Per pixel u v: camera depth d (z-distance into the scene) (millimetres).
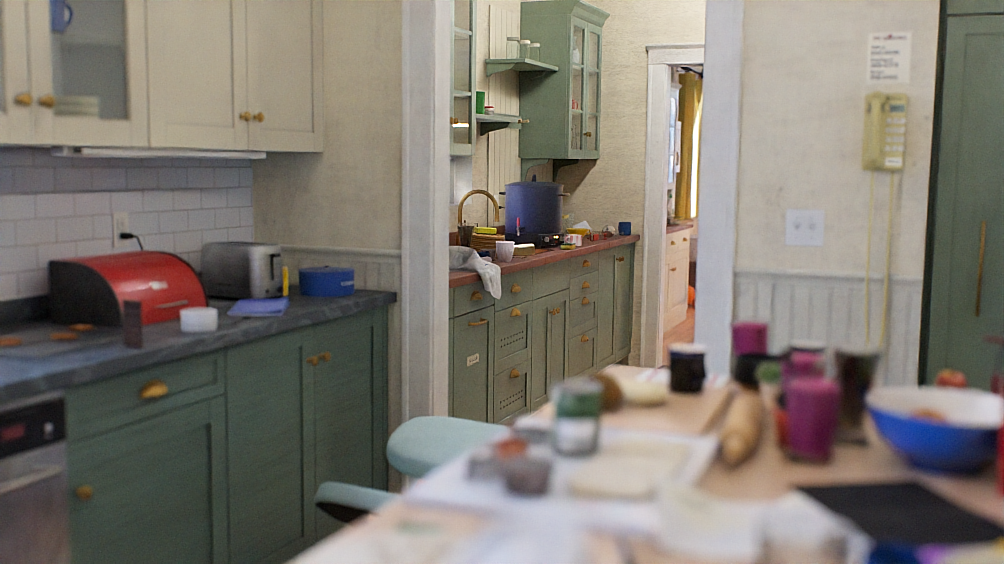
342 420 3585
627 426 1829
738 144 3300
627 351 7048
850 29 3146
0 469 2221
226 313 3225
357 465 3700
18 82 2556
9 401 2239
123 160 3354
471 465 1494
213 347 2836
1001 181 3238
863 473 1628
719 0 3263
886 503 1477
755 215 3307
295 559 3342
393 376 3856
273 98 3563
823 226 3228
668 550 1293
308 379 3355
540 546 845
